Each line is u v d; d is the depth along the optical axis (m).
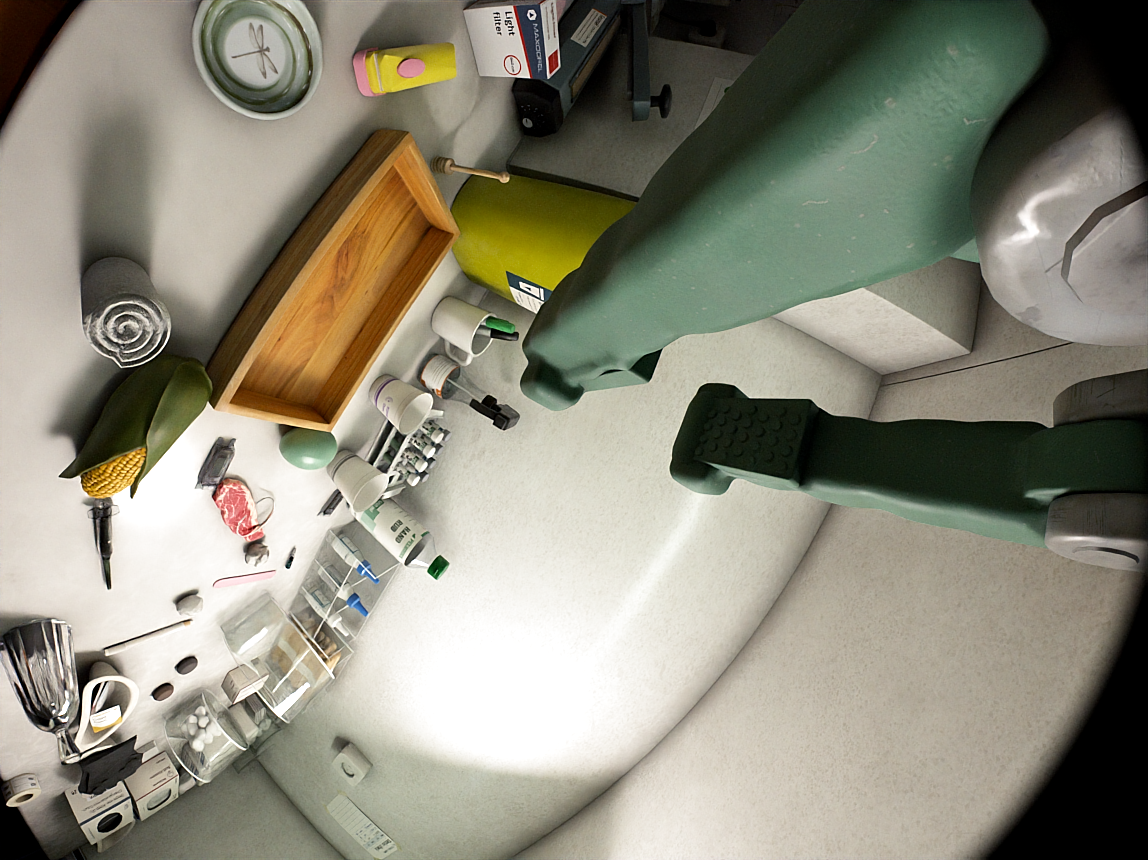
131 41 0.110
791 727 0.207
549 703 0.446
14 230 0.106
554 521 0.511
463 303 0.514
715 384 0.093
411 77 0.239
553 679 0.454
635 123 0.415
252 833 0.440
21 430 0.140
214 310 0.242
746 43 0.514
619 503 0.480
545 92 0.379
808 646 0.261
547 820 0.383
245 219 0.230
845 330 0.346
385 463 0.572
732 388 0.087
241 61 0.161
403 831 0.460
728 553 0.405
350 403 0.454
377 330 0.379
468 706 0.491
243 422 0.315
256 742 0.652
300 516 0.470
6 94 0.112
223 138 0.186
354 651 0.596
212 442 0.291
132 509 0.236
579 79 0.398
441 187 0.397
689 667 0.385
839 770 0.130
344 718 0.572
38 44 0.113
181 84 0.146
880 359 0.334
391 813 0.480
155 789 0.292
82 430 0.180
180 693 0.368
